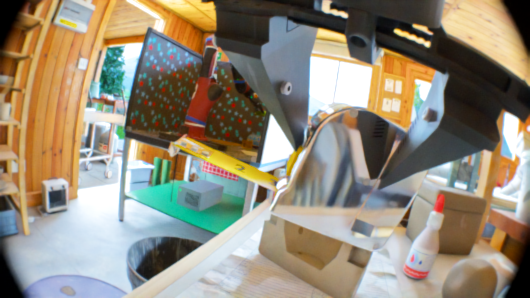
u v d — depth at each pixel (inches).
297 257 11.73
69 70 61.48
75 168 72.31
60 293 15.43
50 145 60.25
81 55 64.50
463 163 25.05
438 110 3.10
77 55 62.80
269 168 66.58
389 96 107.80
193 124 62.57
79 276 19.66
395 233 20.56
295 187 6.07
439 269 12.96
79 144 73.20
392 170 4.53
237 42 3.99
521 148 40.70
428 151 3.40
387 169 5.09
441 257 15.06
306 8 3.79
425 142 3.29
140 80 70.14
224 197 95.13
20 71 40.85
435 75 4.17
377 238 6.20
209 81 63.99
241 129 101.33
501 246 16.88
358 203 6.01
